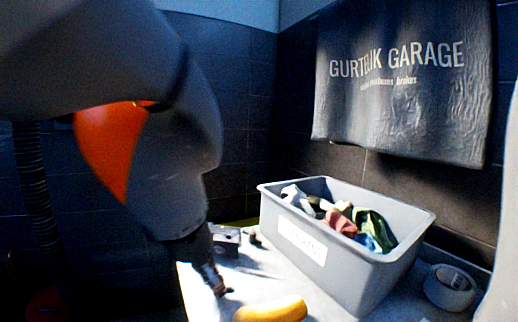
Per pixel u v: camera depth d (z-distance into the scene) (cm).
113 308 88.8
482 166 23.7
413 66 31.6
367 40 42.0
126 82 9.1
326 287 34.5
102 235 82.2
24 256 62.0
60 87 6.3
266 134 116.1
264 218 54.9
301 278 39.6
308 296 34.4
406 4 31.1
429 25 27.9
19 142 35.7
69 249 74.3
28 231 62.9
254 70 104.7
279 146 113.0
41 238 41.6
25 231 62.1
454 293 24.8
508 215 8.1
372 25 38.8
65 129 66.0
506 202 8.6
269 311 26.3
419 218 40.5
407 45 32.3
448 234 39.4
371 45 40.0
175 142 18.1
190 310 29.8
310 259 38.6
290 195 53.1
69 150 69.7
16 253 59.7
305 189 65.9
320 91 56.0
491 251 29.1
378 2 36.0
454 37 25.3
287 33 98.4
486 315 7.9
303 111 92.6
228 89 100.2
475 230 33.2
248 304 32.5
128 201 19.0
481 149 23.7
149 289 98.3
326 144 80.7
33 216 39.9
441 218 41.5
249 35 99.1
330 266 33.7
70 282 48.3
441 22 26.3
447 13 25.0
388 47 36.5
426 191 45.6
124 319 91.2
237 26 95.0
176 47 12.0
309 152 90.6
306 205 52.0
